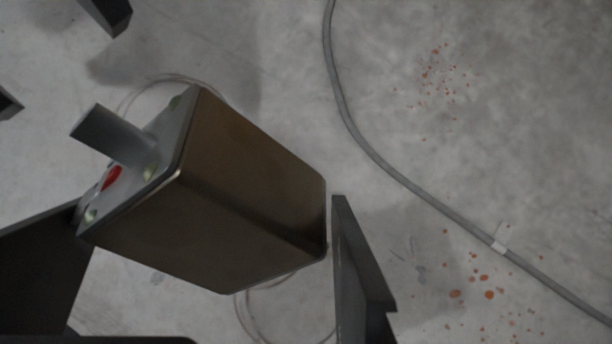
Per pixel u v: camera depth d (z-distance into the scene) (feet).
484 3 0.952
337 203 0.387
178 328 0.734
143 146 0.297
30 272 0.314
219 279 0.381
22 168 0.785
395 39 0.912
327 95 0.867
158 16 0.886
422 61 0.903
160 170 0.261
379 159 0.821
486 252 0.807
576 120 0.893
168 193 0.270
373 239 0.798
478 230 0.798
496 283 0.793
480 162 0.853
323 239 0.354
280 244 0.323
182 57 0.866
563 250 0.818
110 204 0.302
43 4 0.874
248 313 0.748
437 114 0.874
